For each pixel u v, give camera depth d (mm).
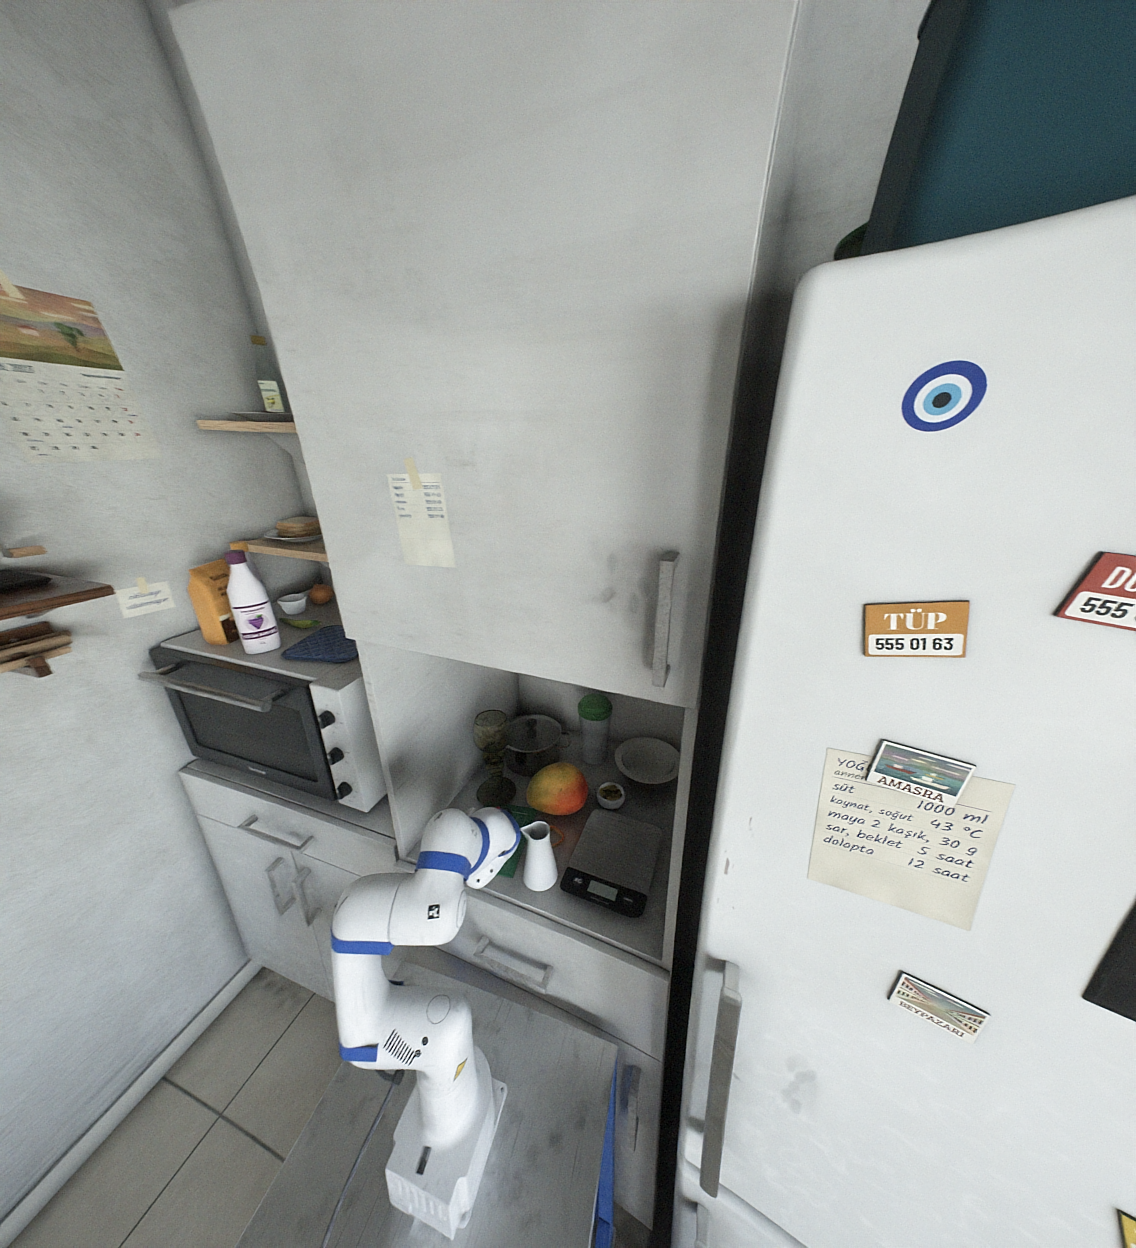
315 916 1269
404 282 531
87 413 1054
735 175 397
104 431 1078
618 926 879
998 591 329
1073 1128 466
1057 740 351
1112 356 276
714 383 453
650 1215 1082
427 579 681
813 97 781
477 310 512
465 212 482
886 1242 616
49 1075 1221
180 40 533
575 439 523
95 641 1110
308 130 513
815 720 410
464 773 1201
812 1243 674
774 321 887
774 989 547
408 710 956
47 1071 1216
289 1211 745
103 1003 1273
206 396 1238
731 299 425
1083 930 396
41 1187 1265
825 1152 607
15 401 974
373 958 674
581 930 882
